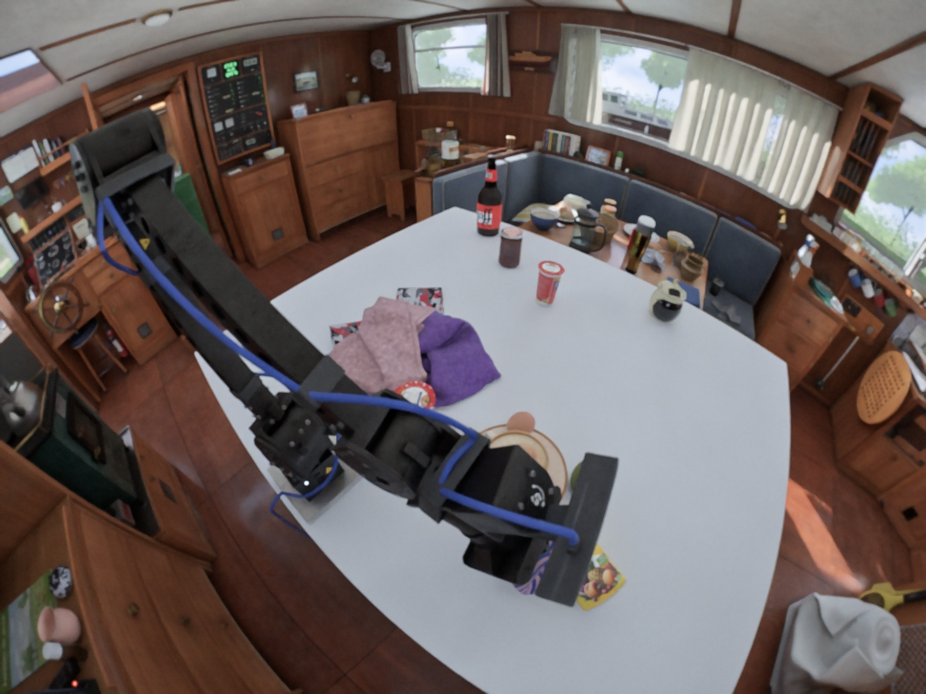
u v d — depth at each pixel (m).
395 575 0.422
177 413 1.524
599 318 0.831
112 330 1.506
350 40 2.174
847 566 0.695
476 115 2.318
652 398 0.648
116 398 1.551
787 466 0.488
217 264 0.204
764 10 0.416
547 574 0.197
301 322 0.816
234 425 0.592
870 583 0.555
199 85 1.468
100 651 0.199
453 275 0.957
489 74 1.955
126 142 0.145
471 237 1.130
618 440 0.581
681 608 0.346
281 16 1.184
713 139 1.329
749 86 0.945
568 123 1.921
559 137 1.935
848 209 0.771
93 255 1.168
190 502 1.175
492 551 0.294
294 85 2.108
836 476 1.098
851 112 0.528
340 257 2.653
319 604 0.961
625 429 0.598
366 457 0.231
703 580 0.371
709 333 0.801
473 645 0.348
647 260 1.261
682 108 1.326
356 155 2.679
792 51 0.573
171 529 0.828
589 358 0.731
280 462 0.372
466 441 0.275
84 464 0.551
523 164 1.933
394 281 0.937
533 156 1.986
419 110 2.601
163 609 0.495
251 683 0.529
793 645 0.497
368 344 0.673
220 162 1.980
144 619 0.393
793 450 1.302
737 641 0.272
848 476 1.066
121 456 0.821
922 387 0.563
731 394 0.645
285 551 1.096
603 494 0.224
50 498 0.358
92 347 1.560
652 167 1.739
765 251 1.339
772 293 1.456
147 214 0.168
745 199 1.406
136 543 0.610
